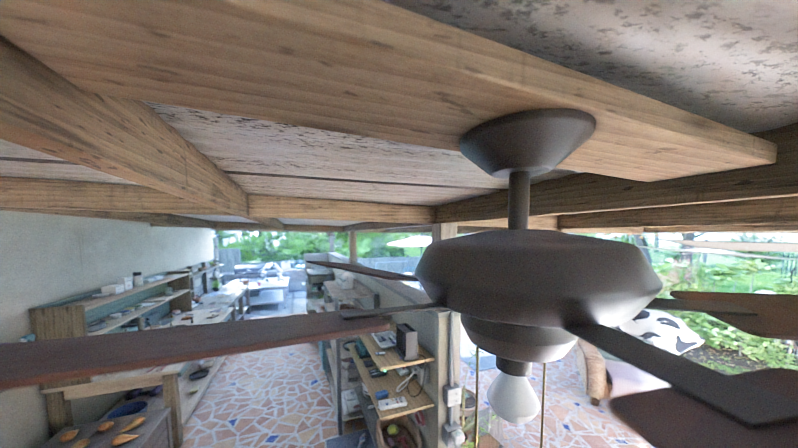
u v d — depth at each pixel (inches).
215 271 189.49
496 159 10.37
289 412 92.67
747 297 10.68
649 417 4.34
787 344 120.75
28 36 5.87
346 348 86.49
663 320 100.91
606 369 97.98
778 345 125.80
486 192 35.26
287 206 40.81
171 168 15.57
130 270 101.99
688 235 275.41
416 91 7.78
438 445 49.57
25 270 62.92
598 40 8.38
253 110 9.17
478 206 38.33
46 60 6.69
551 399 99.38
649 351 5.98
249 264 294.34
